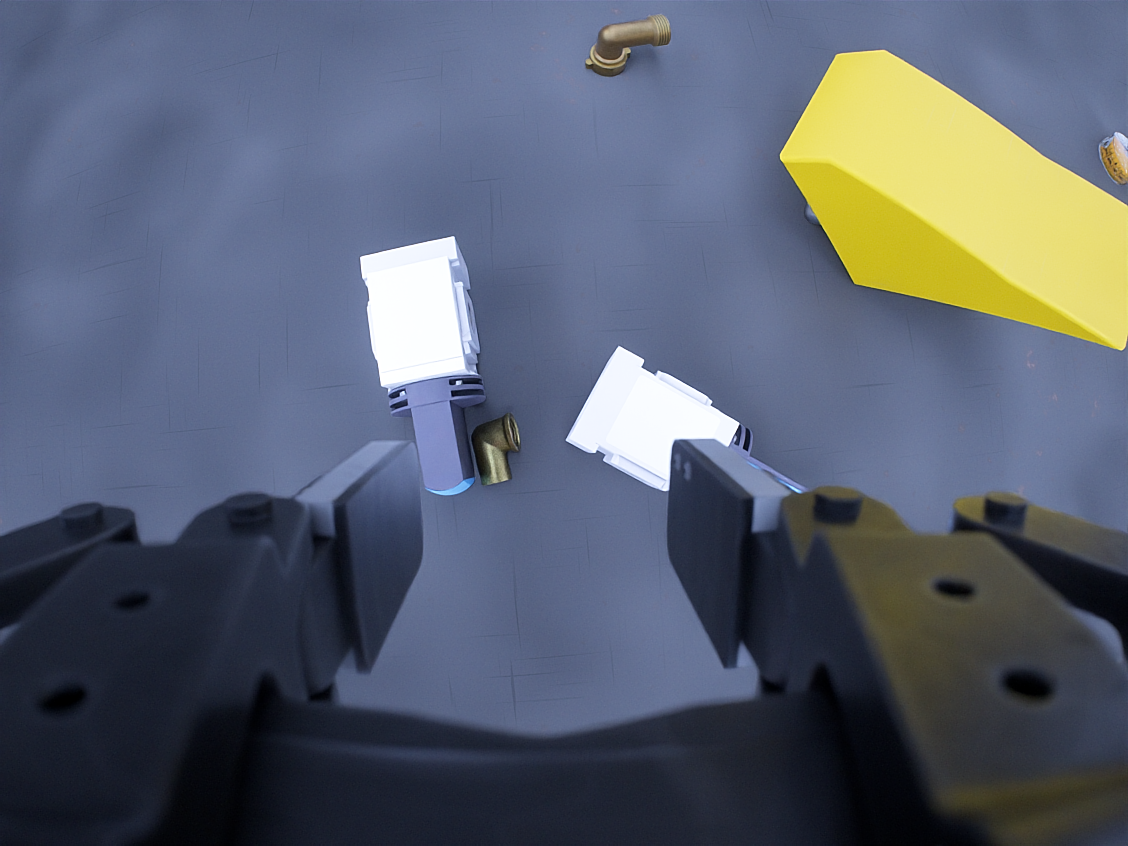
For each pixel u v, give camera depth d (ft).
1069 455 1.400
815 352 1.378
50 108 1.336
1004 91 1.467
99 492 1.286
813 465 1.363
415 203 1.361
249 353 1.325
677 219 1.383
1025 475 1.389
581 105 1.391
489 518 1.328
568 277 1.364
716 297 1.376
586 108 1.391
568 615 1.322
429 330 1.115
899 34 1.456
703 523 0.253
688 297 1.373
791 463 1.361
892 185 0.984
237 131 1.355
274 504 0.181
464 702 1.301
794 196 1.400
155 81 1.354
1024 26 1.501
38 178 1.322
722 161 1.397
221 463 1.308
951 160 0.976
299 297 1.337
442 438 1.135
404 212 1.358
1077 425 1.407
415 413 1.136
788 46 1.430
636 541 1.337
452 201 1.364
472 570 1.319
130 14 1.365
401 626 1.305
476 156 1.373
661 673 1.322
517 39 1.397
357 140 1.365
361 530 0.213
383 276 1.118
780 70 1.423
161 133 1.346
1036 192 0.946
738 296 1.378
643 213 1.380
